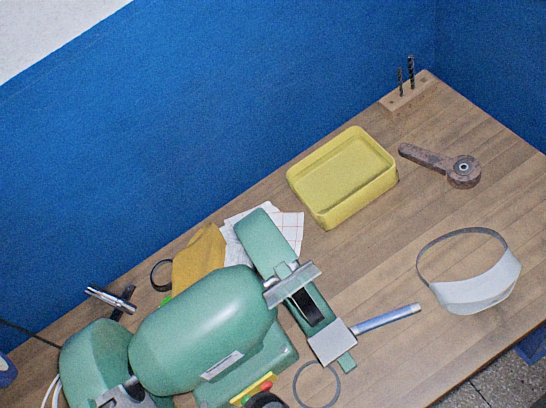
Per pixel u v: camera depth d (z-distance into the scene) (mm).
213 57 844
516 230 870
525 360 1527
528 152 944
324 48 962
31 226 892
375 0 945
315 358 859
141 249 1094
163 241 1114
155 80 816
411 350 817
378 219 966
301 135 1108
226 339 708
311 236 992
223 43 835
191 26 782
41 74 712
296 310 863
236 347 721
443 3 1008
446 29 1055
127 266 1110
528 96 948
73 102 767
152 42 767
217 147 998
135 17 725
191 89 866
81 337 714
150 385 714
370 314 871
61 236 946
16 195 830
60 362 691
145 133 880
